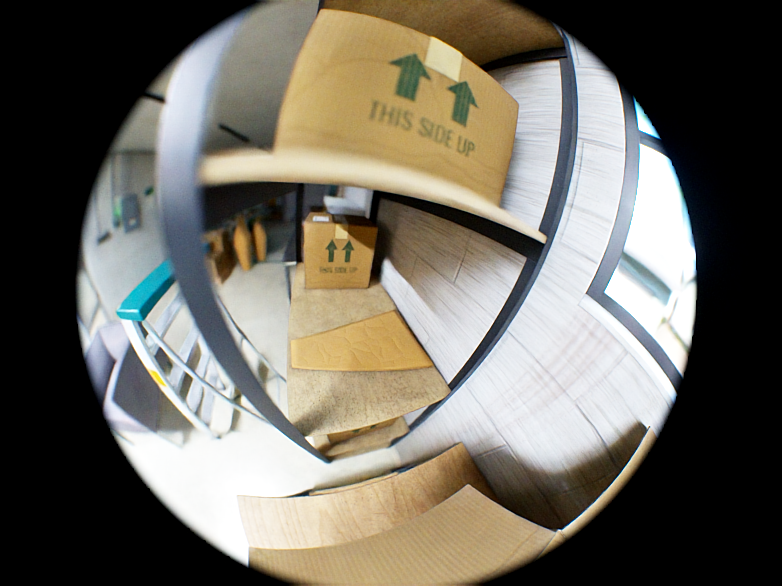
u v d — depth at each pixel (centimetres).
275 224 507.2
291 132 11.0
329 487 58.7
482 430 32.4
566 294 19.3
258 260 271.6
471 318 40.0
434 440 50.1
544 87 10.3
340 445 54.4
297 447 76.7
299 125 10.8
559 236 19.7
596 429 8.3
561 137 13.3
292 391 35.5
